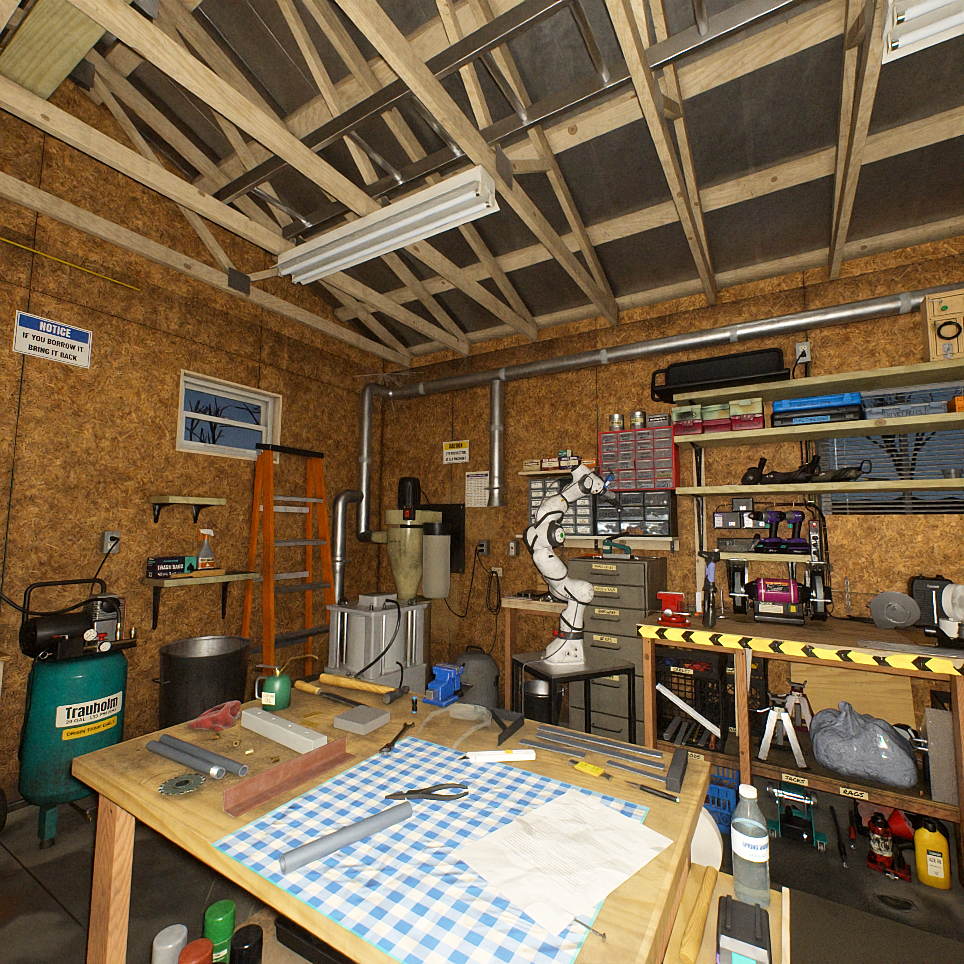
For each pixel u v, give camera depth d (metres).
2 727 2.227
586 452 3.401
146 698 2.726
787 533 2.744
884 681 2.448
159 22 2.076
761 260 2.883
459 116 1.732
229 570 3.160
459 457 3.962
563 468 3.306
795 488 2.483
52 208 2.209
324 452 3.852
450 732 1.236
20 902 1.709
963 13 1.222
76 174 2.548
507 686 3.144
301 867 0.742
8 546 2.269
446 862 0.756
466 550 3.856
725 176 2.466
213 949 1.112
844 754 2.026
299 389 3.675
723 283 3.038
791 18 1.869
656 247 2.925
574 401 3.479
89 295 2.575
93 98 2.610
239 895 1.750
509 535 3.666
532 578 3.539
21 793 2.053
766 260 2.879
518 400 3.719
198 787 0.947
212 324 3.129
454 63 1.569
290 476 3.578
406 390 4.154
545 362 3.485
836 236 2.346
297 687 1.538
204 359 3.077
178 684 2.552
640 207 2.702
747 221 2.671
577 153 2.485
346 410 4.064
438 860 0.760
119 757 1.089
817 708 2.541
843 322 2.619
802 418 2.497
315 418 3.791
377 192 2.195
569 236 2.933
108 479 2.614
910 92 2.020
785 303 2.840
